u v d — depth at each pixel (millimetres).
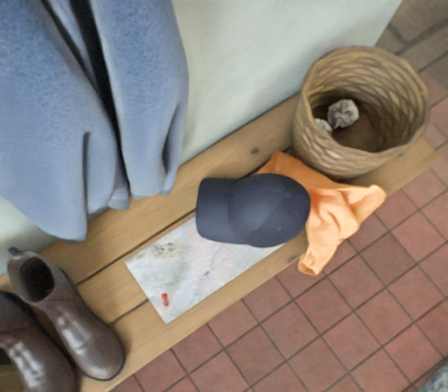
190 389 1263
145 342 845
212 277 878
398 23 1625
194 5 532
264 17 649
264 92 903
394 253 1383
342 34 884
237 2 580
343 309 1332
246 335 1307
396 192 1439
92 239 899
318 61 820
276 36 720
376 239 1397
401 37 1609
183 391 1261
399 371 1286
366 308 1334
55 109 358
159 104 383
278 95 960
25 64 311
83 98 366
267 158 955
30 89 334
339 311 1331
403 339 1311
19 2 275
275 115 984
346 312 1330
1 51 299
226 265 885
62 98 350
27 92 337
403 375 1285
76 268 882
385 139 925
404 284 1356
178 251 892
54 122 373
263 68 796
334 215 898
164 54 342
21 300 827
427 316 1331
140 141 436
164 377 1270
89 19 365
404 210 1423
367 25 917
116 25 309
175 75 369
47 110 357
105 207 911
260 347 1298
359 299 1341
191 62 633
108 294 869
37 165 463
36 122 374
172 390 1261
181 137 540
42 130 384
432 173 1460
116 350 801
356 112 925
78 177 490
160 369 1276
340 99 968
